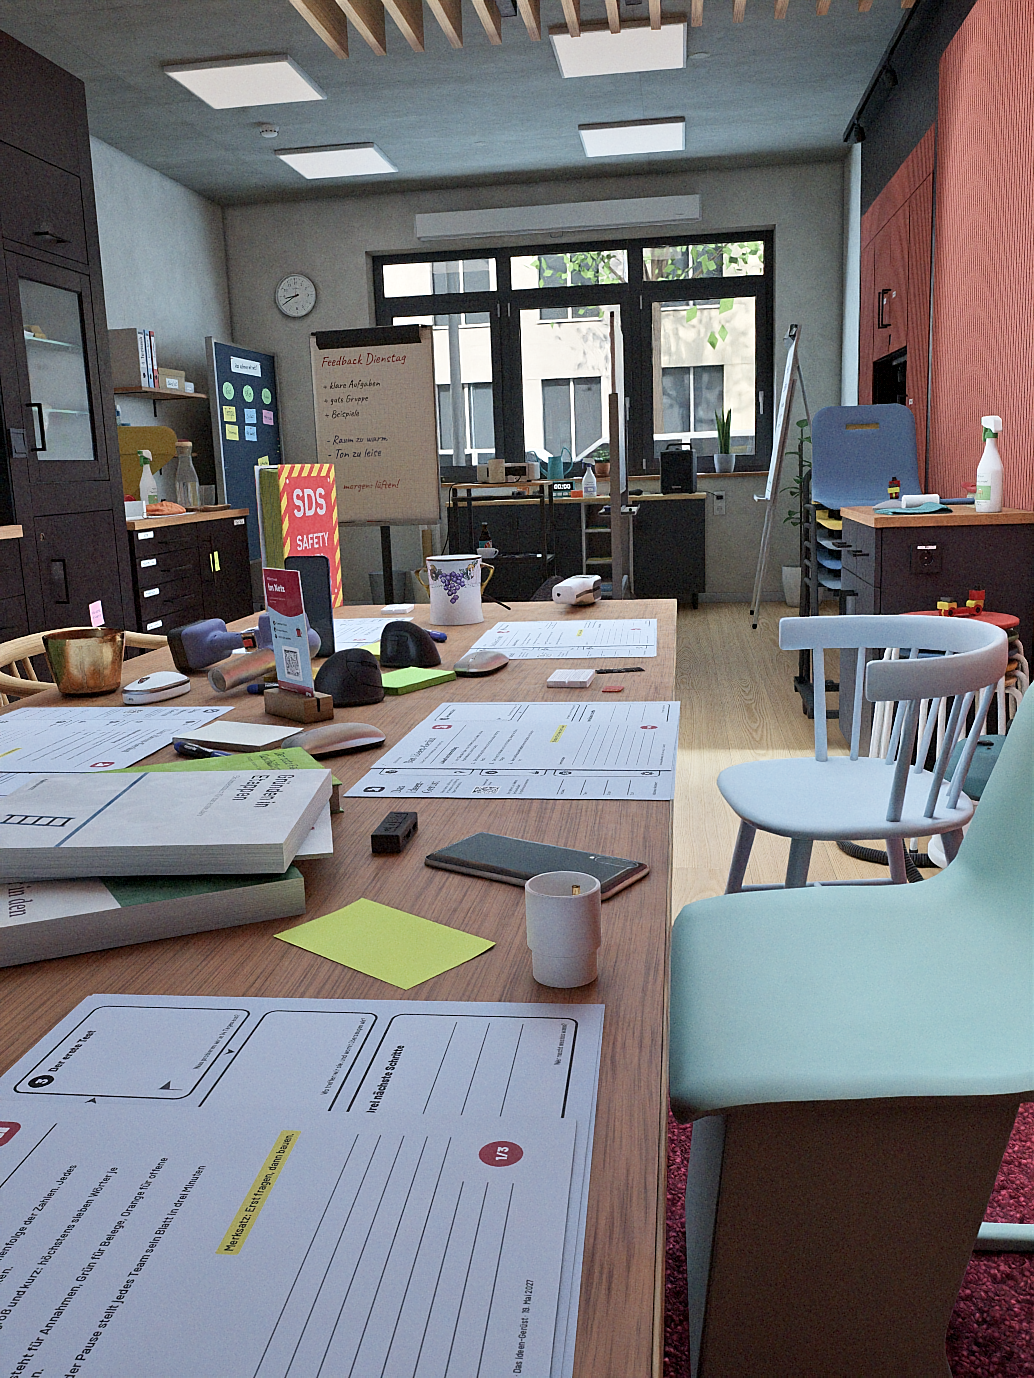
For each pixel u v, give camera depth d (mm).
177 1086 567
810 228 7912
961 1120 1089
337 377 6244
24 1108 550
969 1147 1093
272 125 6514
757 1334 1160
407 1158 499
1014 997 1266
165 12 4874
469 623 2200
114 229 6826
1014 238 3462
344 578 8865
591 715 1363
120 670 1639
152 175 7326
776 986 1310
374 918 771
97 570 3784
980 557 3272
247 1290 421
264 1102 550
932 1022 1240
